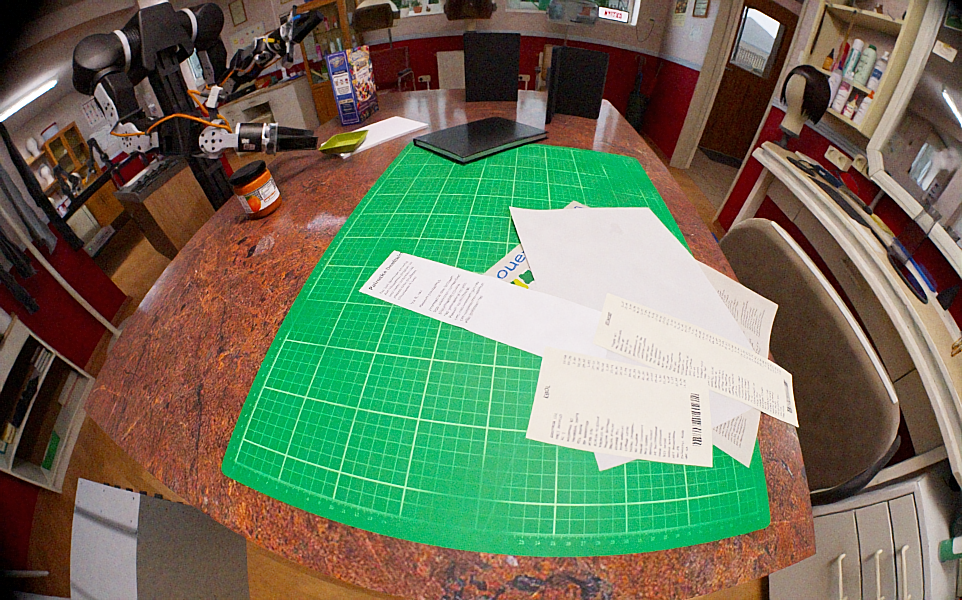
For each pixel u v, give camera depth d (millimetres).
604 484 174
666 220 360
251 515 148
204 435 179
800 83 543
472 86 681
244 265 308
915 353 247
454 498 170
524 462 185
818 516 424
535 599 132
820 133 718
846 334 207
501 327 250
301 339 240
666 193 414
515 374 225
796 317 283
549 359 231
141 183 850
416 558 147
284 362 225
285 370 221
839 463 197
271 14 1718
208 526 504
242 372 219
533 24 2079
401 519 160
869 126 413
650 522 156
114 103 179
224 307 266
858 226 434
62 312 676
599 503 167
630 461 183
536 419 203
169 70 275
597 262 299
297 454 180
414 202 369
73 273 747
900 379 313
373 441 191
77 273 780
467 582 139
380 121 613
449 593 134
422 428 198
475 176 413
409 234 327
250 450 176
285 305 267
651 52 2100
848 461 184
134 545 250
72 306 757
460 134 493
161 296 279
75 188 992
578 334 244
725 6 1039
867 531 252
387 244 317
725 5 1033
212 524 522
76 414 639
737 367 223
